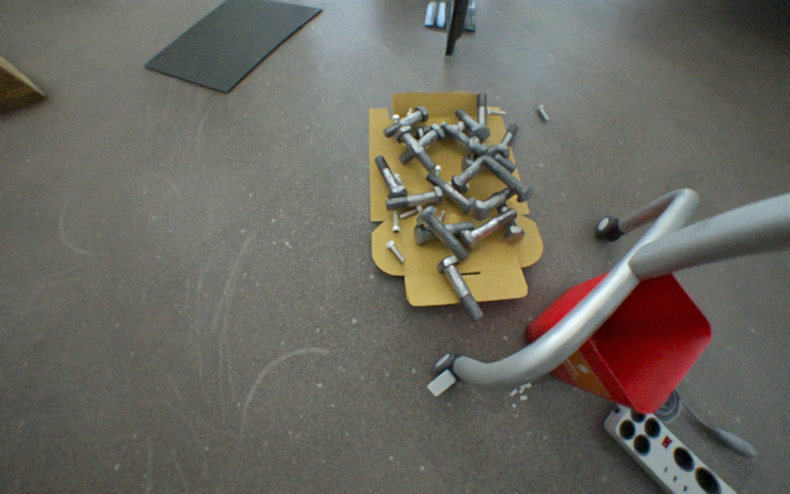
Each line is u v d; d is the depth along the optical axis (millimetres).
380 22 943
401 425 504
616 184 707
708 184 724
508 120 771
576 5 1075
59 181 689
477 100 725
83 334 533
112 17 1017
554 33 963
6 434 466
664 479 426
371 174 692
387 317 577
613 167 727
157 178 692
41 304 556
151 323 552
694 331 363
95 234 627
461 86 816
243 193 674
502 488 458
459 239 618
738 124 829
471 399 522
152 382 506
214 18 982
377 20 948
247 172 696
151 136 750
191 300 576
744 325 569
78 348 522
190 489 437
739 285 607
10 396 488
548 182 700
